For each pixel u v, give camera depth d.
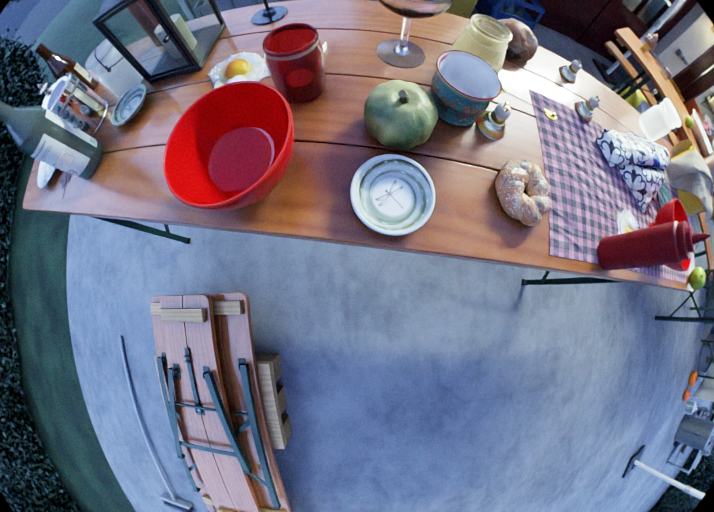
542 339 1.011
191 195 0.232
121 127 0.319
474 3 1.013
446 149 0.303
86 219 1.100
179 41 0.247
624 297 1.022
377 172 0.288
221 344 0.856
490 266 1.054
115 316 1.032
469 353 1.013
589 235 0.289
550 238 0.289
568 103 0.318
